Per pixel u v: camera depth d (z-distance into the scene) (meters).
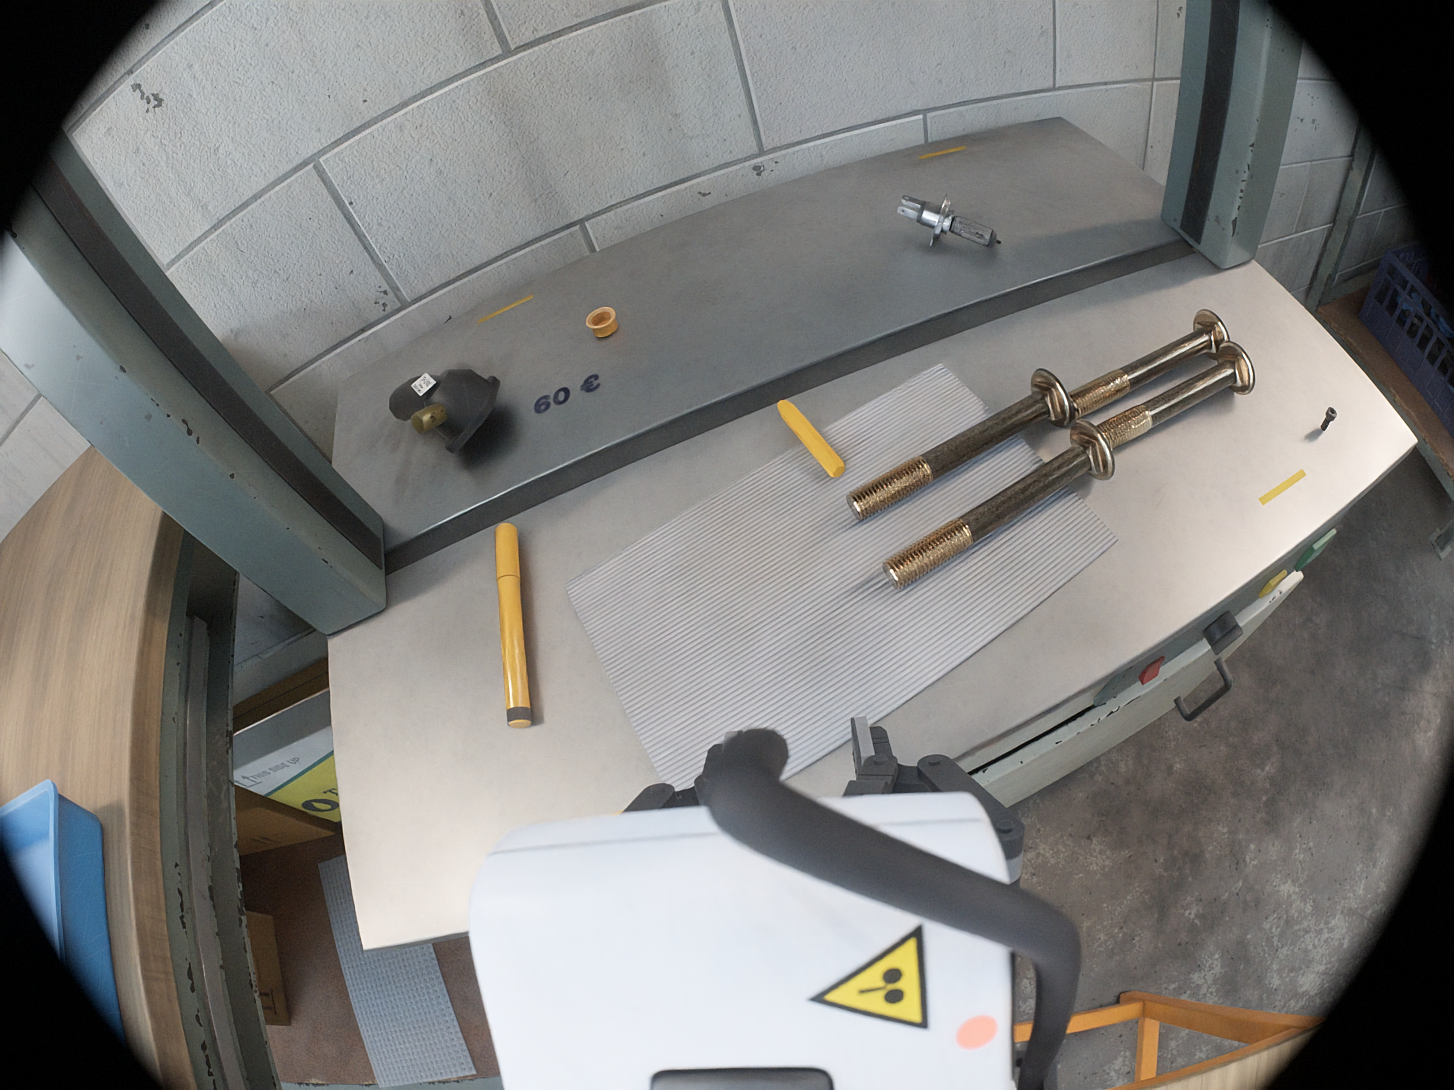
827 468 0.427
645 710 0.381
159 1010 0.222
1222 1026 0.432
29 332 0.193
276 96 0.409
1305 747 0.855
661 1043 0.063
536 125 0.538
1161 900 0.825
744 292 0.551
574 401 0.528
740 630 0.394
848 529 0.411
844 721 0.353
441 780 0.388
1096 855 0.901
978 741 0.333
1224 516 0.355
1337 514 0.333
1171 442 0.391
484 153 0.542
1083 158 0.577
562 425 0.517
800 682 0.370
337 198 0.518
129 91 0.322
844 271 0.540
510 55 0.475
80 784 0.304
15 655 0.410
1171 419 0.400
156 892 0.274
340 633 0.466
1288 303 0.425
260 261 0.526
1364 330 1.034
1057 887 0.895
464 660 0.429
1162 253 0.488
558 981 0.066
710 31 0.509
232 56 0.357
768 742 0.061
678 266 0.591
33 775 0.321
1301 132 0.729
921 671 0.356
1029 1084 0.088
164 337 0.275
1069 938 0.057
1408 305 0.891
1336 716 0.856
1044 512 0.386
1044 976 0.061
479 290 0.660
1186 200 0.454
